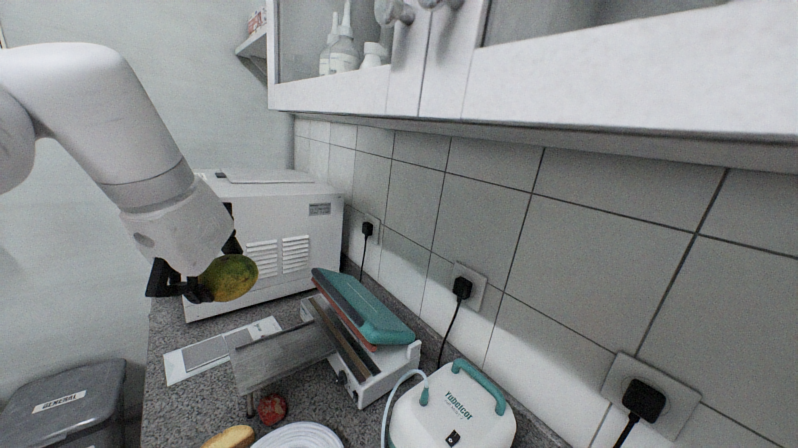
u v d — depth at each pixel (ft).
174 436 1.449
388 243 2.575
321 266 2.836
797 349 0.877
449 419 1.420
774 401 0.923
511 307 1.648
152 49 3.002
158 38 3.006
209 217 1.118
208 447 1.365
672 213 1.068
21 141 0.569
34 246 2.895
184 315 2.296
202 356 1.905
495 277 1.713
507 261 1.638
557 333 1.453
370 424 1.643
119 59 0.719
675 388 1.097
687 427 1.096
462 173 1.832
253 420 1.577
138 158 0.797
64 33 2.600
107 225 3.209
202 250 1.092
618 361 1.237
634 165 1.142
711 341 1.022
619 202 1.194
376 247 2.742
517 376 1.662
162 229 0.919
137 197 0.852
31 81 0.610
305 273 2.736
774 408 0.924
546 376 1.523
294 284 2.693
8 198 2.689
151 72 3.052
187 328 2.166
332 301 2.047
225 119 3.629
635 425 1.229
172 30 3.056
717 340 1.010
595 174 1.252
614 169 1.196
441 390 1.579
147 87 3.068
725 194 0.961
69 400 2.948
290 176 3.007
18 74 0.602
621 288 1.219
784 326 0.892
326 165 3.456
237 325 2.268
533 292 1.534
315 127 3.603
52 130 0.692
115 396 3.090
